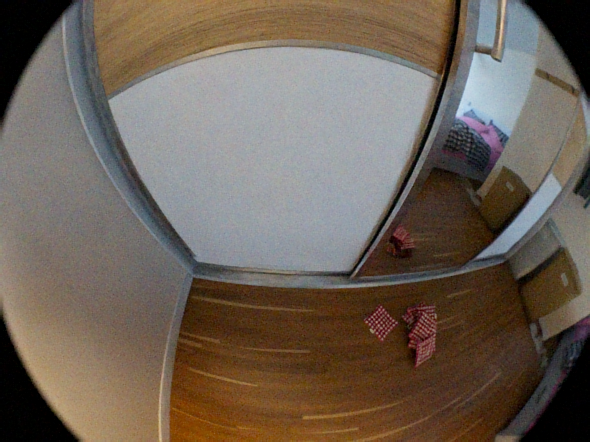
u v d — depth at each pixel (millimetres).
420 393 393
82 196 207
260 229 523
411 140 288
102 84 140
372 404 406
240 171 364
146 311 423
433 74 177
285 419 378
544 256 382
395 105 241
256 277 755
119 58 118
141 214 420
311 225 503
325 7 126
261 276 764
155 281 505
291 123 284
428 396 370
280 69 210
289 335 637
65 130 112
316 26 153
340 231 523
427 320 577
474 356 430
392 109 248
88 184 223
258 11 131
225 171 363
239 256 666
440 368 454
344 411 399
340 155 331
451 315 633
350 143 310
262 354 573
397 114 253
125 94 184
